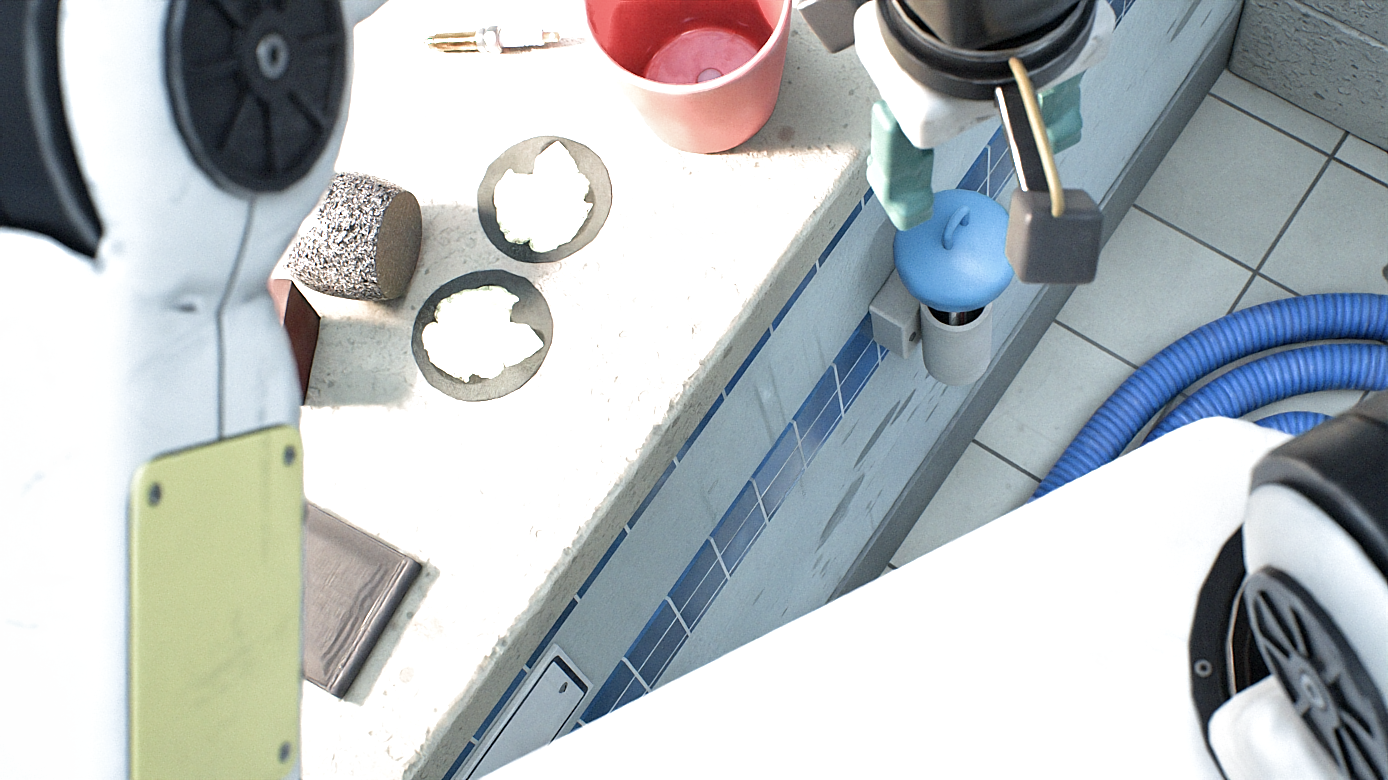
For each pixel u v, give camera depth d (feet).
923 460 5.483
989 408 5.851
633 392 3.079
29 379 1.032
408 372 3.144
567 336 3.131
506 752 3.488
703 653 4.445
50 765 1.069
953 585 1.795
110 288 1.032
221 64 1.040
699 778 1.760
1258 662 1.732
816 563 4.987
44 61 0.971
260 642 1.191
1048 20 1.778
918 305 4.028
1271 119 6.159
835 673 1.779
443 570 3.011
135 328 1.049
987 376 5.550
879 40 1.930
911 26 1.830
